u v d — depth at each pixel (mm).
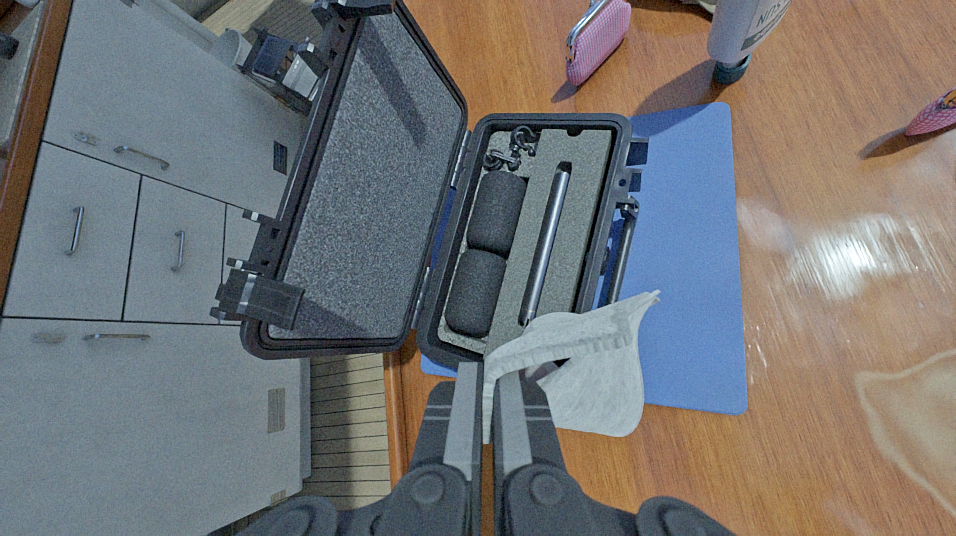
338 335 284
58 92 912
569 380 139
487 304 352
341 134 246
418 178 337
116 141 1002
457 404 75
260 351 224
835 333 294
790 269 315
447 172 381
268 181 1442
